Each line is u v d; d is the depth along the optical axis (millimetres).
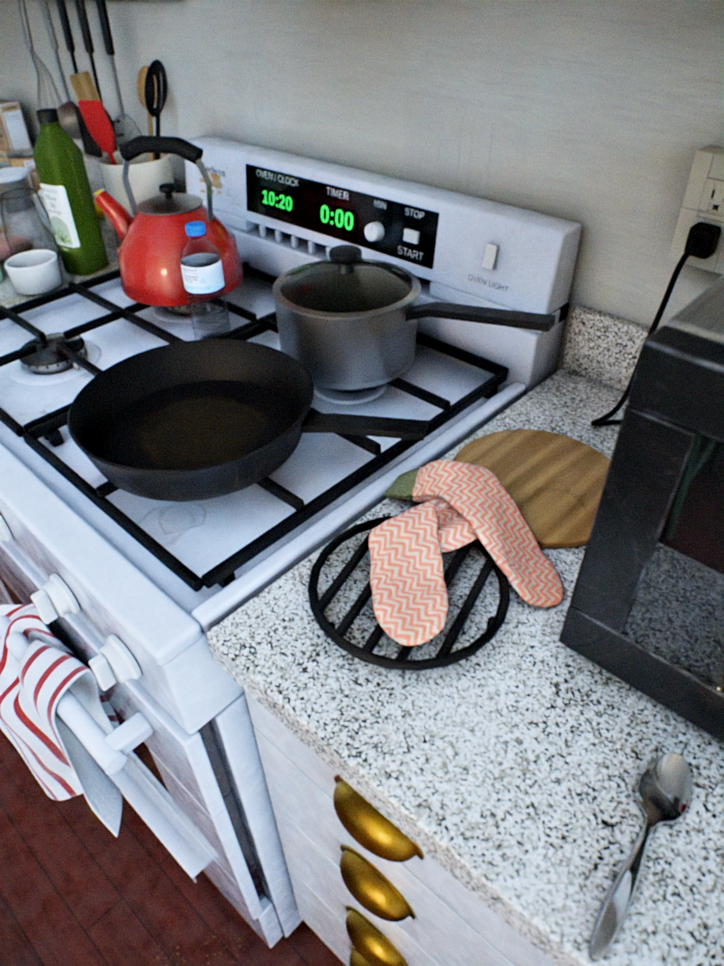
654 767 458
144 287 981
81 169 1089
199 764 672
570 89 731
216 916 1188
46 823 1317
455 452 760
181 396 793
